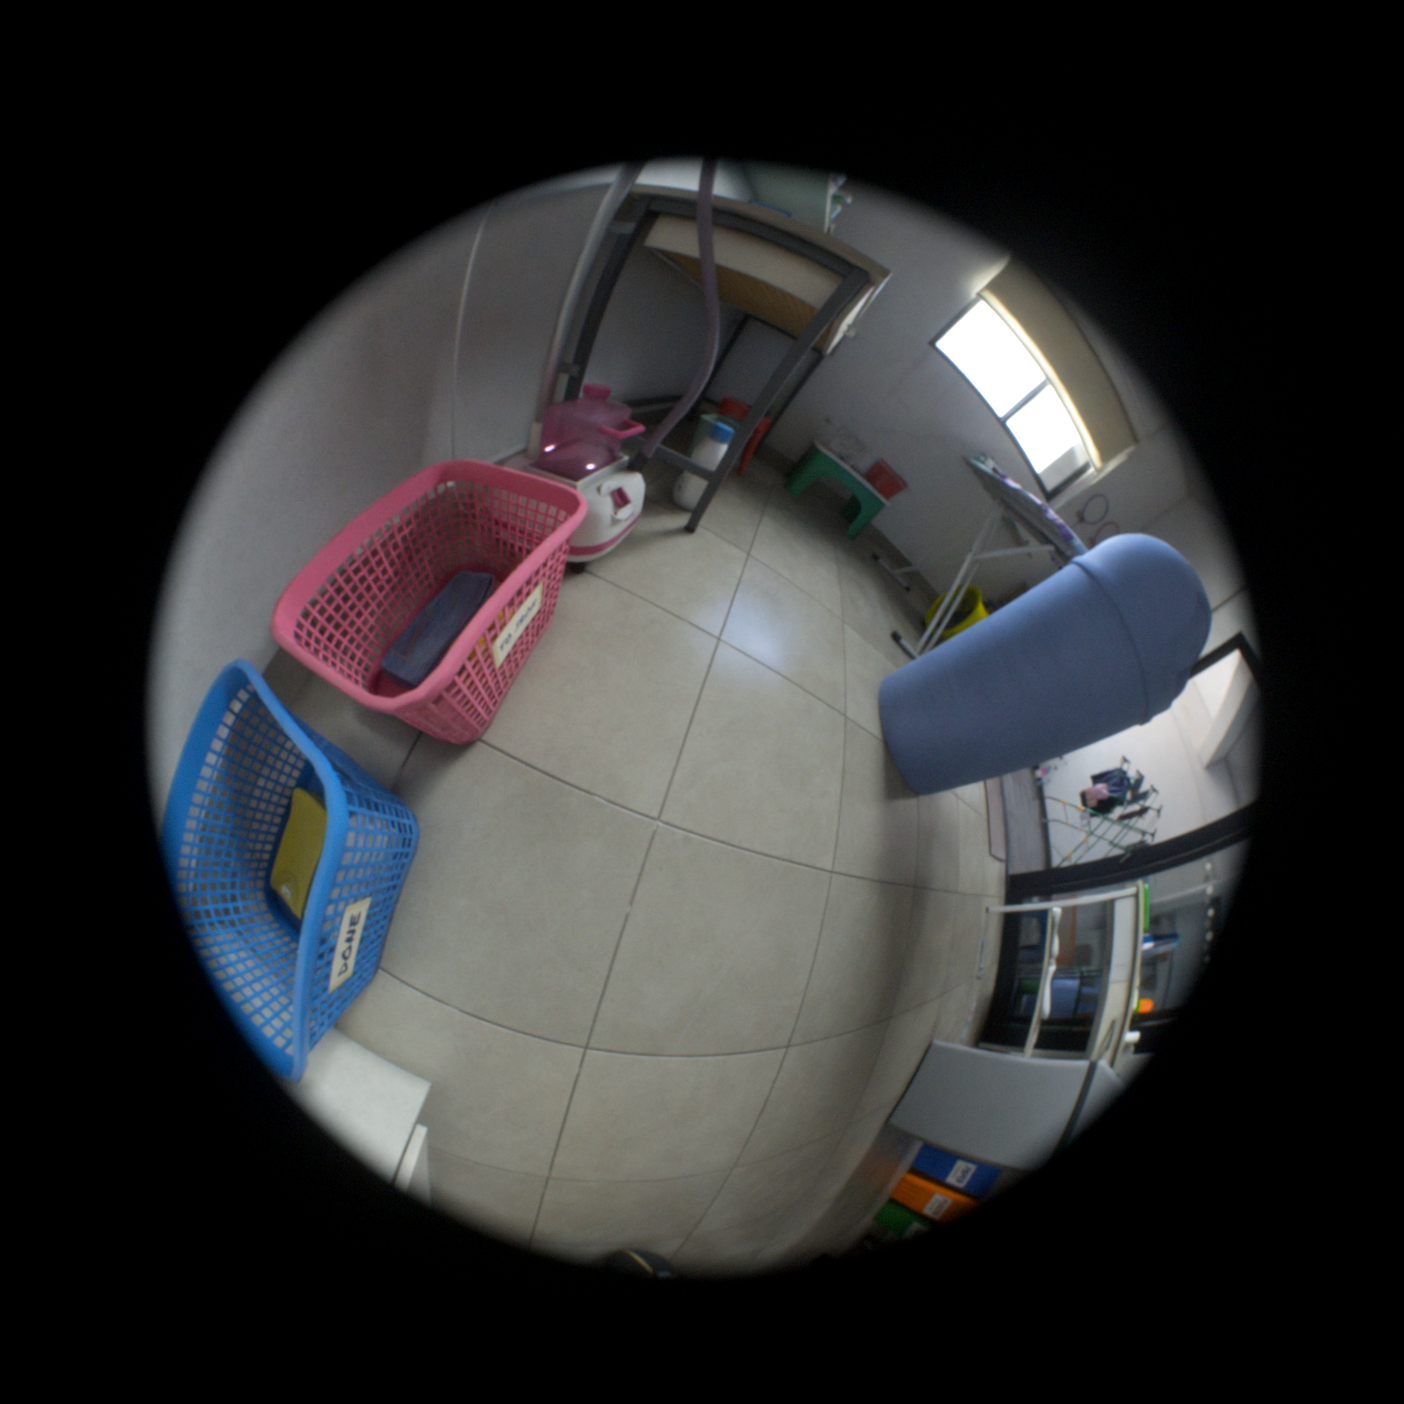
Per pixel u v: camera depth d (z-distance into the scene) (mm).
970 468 915
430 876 264
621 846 404
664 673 542
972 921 764
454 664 189
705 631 625
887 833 664
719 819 486
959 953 667
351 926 115
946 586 1703
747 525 905
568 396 422
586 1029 266
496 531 435
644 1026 300
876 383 801
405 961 193
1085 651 286
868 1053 395
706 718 547
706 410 1217
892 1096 340
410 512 235
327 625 173
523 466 347
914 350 536
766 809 533
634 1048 276
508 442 429
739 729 570
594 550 487
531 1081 185
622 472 475
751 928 434
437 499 269
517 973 267
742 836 493
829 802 608
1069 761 2330
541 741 406
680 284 295
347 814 125
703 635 618
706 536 770
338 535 139
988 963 761
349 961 101
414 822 267
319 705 229
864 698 814
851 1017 426
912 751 721
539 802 375
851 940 504
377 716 288
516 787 367
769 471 1333
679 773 486
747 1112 259
